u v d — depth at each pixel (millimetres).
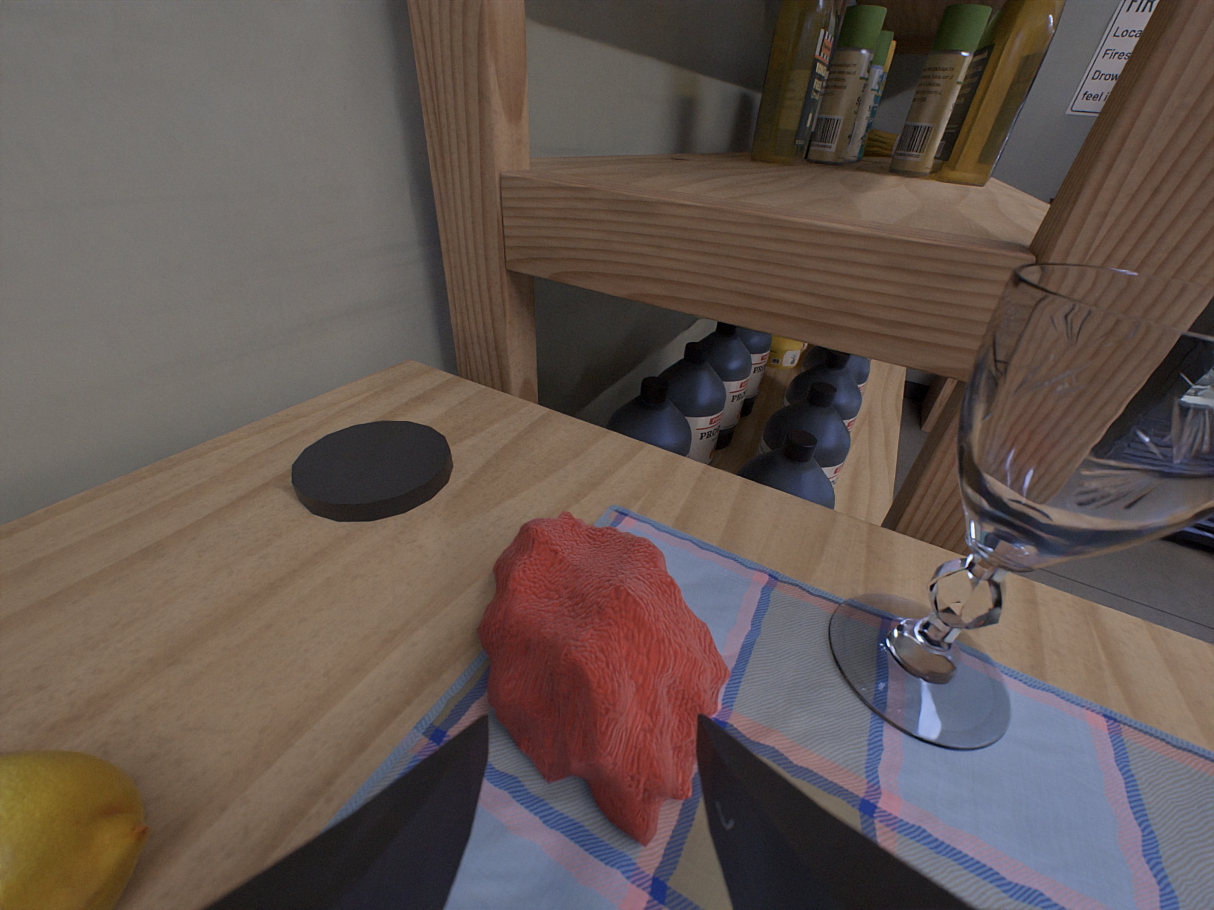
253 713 164
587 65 502
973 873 143
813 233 253
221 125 261
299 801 145
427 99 320
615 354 793
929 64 662
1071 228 207
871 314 259
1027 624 222
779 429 548
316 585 208
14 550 211
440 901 83
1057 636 218
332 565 218
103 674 171
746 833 81
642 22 560
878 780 162
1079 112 1671
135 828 115
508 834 142
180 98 243
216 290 283
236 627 189
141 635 184
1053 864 147
